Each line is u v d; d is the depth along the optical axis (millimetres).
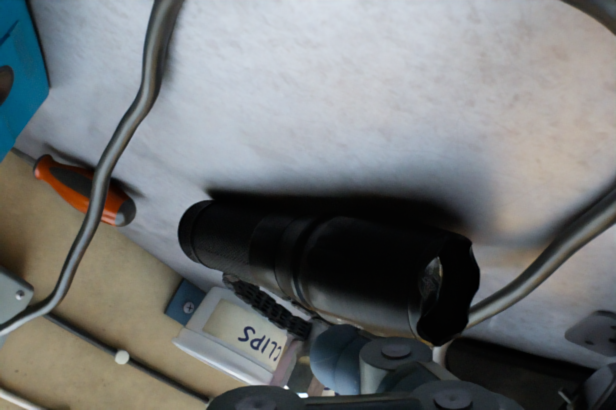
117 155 195
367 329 168
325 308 174
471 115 121
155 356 498
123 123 182
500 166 133
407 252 155
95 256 458
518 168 130
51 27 179
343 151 163
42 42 193
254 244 204
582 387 189
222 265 227
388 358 106
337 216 183
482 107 117
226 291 451
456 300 173
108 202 308
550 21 88
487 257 180
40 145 336
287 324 382
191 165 234
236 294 351
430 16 101
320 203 205
